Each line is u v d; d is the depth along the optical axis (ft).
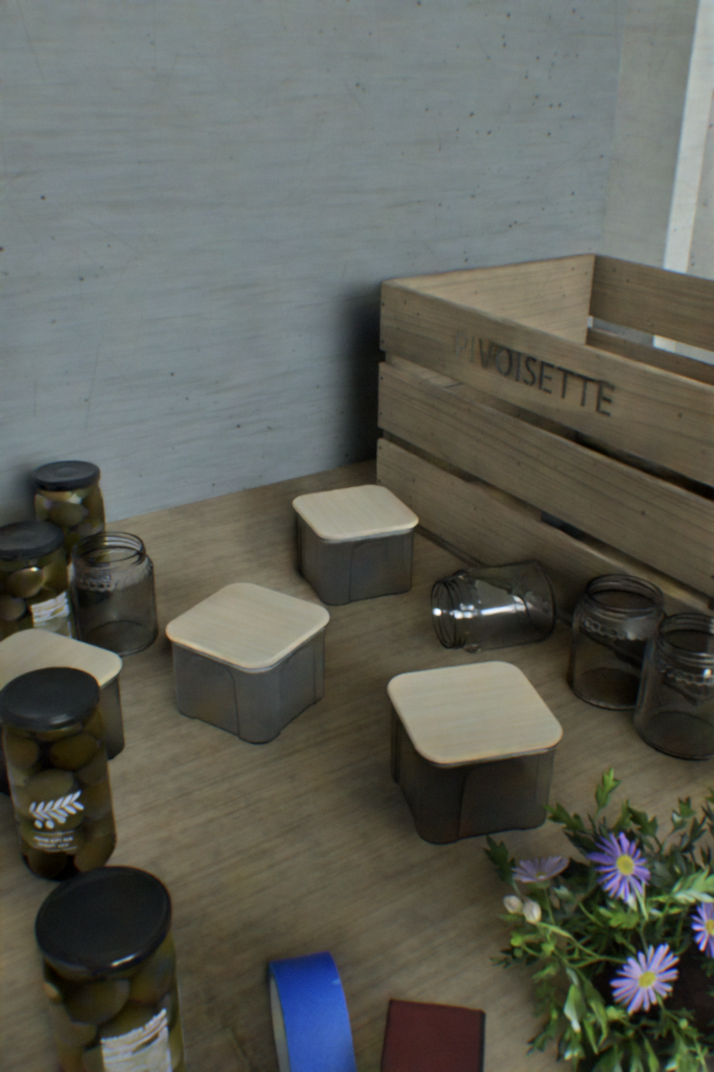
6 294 3.567
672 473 4.265
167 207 3.768
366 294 4.388
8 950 2.203
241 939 2.236
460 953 2.207
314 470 4.580
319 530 3.421
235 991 2.115
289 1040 1.749
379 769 2.753
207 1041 2.010
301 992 1.800
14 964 2.171
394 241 4.367
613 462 3.083
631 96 4.690
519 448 3.409
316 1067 1.745
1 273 3.532
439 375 4.102
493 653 3.269
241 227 3.958
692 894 1.637
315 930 2.260
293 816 2.586
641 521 3.033
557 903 2.336
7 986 2.121
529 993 2.117
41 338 3.690
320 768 2.754
